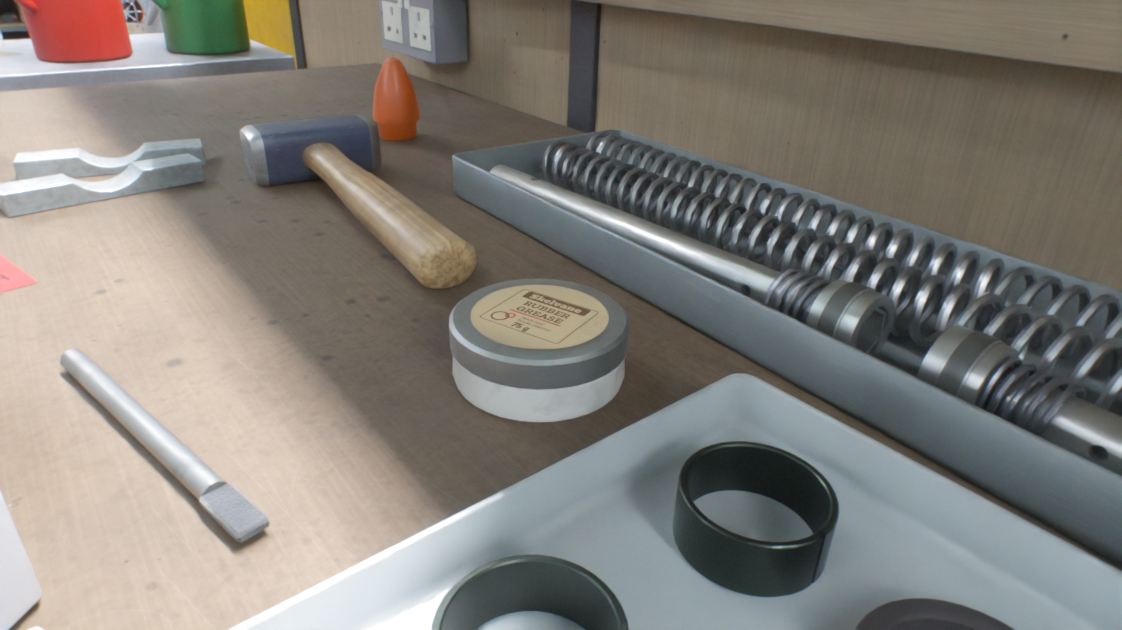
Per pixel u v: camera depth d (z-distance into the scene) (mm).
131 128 674
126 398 278
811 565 208
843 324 310
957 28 406
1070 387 258
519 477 259
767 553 202
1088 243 416
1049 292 369
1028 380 264
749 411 281
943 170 471
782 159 566
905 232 386
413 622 200
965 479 265
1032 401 260
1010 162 438
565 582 195
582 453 233
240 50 1399
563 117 770
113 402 277
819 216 416
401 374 316
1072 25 364
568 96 748
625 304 383
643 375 321
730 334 339
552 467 226
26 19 1226
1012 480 248
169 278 394
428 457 267
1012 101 429
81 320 350
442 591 209
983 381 270
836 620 205
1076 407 256
